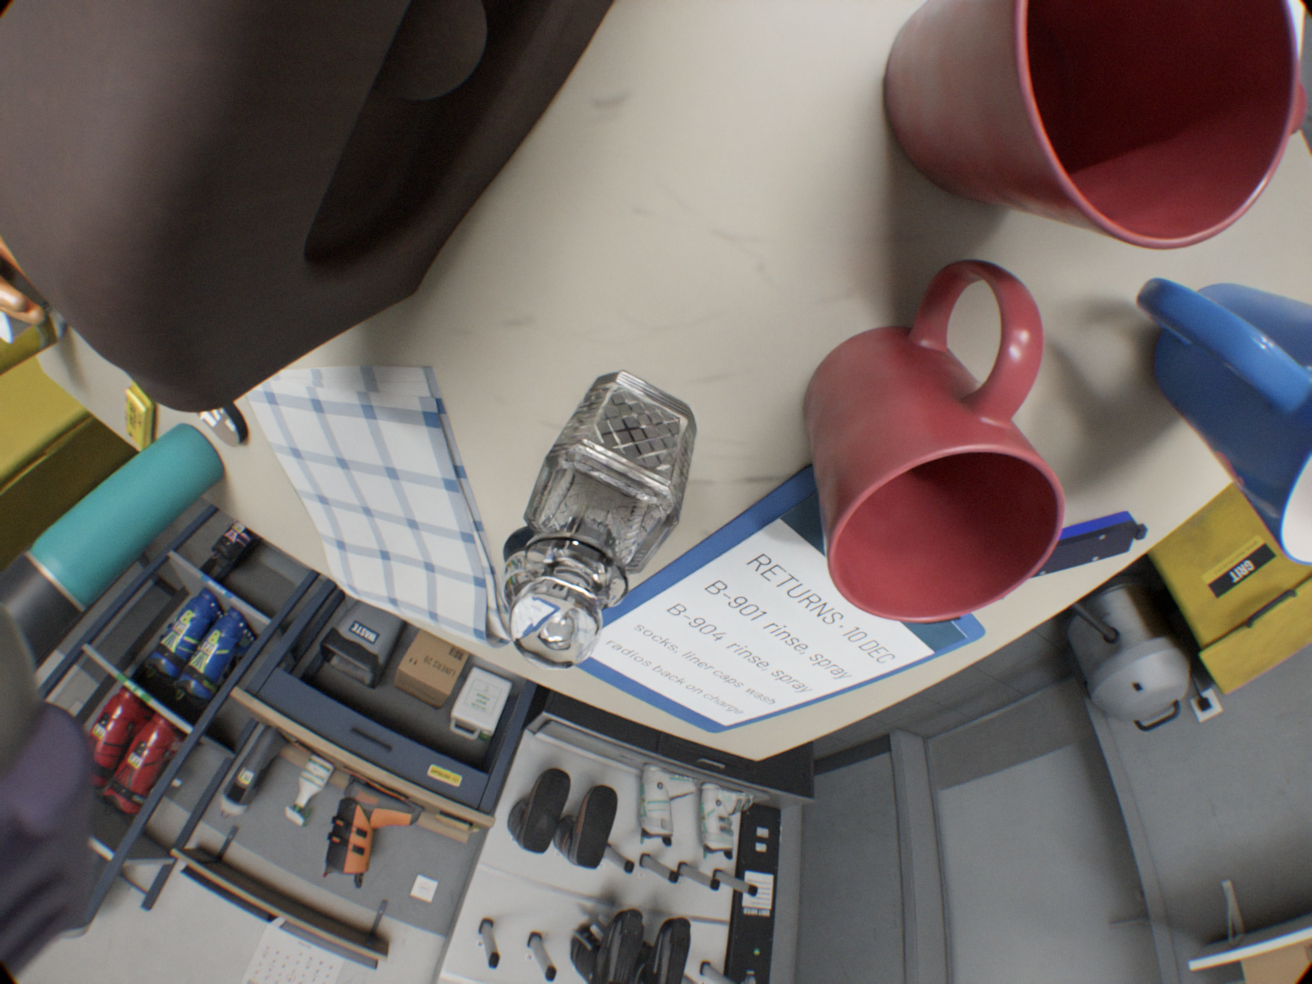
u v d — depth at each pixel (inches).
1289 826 16.52
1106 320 5.84
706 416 8.90
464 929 44.41
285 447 11.67
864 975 50.01
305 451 11.51
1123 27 2.42
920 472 8.11
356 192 5.08
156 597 124.24
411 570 14.08
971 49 2.48
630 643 14.61
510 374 9.07
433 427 10.00
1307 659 22.02
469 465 10.97
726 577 11.60
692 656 14.46
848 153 5.49
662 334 7.98
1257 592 24.12
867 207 5.93
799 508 9.73
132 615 114.54
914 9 3.94
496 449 10.46
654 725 19.48
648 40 4.93
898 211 5.85
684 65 5.11
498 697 66.14
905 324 6.95
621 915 44.62
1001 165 3.08
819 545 10.31
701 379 8.41
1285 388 2.70
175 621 42.75
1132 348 5.95
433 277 7.90
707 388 8.51
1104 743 41.67
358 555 14.05
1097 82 3.35
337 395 9.89
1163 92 2.46
